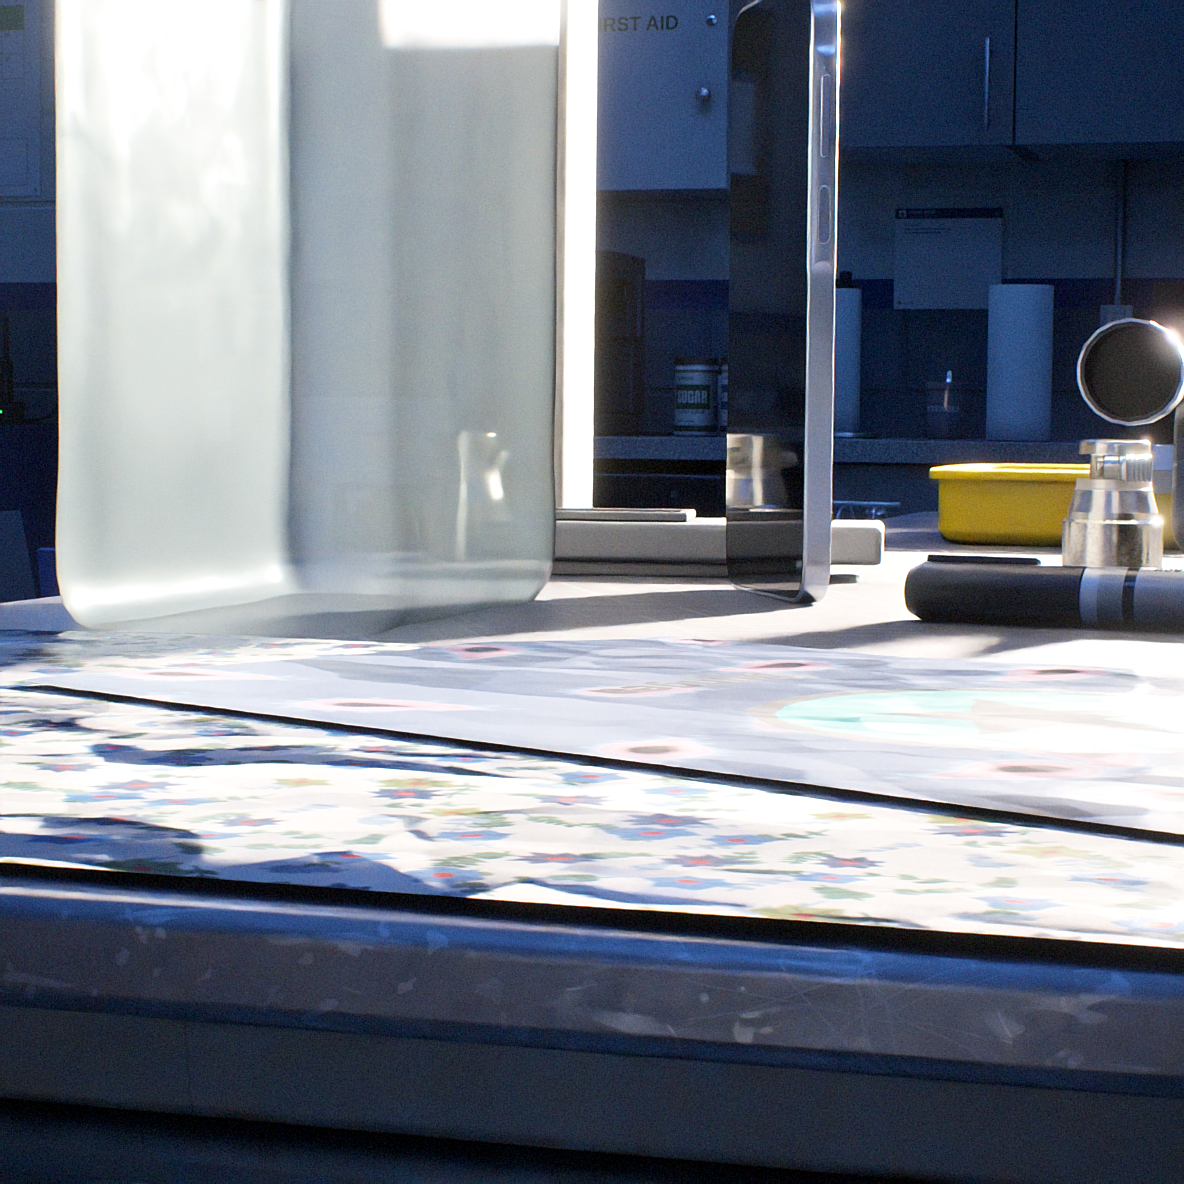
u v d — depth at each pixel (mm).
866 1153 291
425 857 287
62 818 314
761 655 519
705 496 4914
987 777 348
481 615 662
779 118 722
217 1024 312
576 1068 300
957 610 653
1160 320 4809
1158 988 242
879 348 5434
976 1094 287
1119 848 301
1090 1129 284
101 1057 316
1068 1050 244
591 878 273
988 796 330
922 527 1227
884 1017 248
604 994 256
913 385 5419
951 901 261
